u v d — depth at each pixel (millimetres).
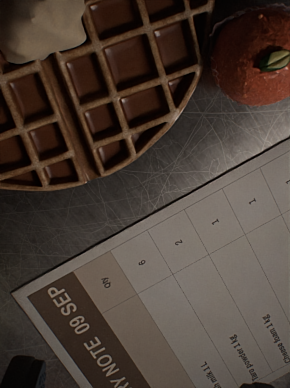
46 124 264
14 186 272
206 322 334
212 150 300
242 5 276
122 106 270
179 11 259
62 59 255
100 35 258
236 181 306
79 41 252
